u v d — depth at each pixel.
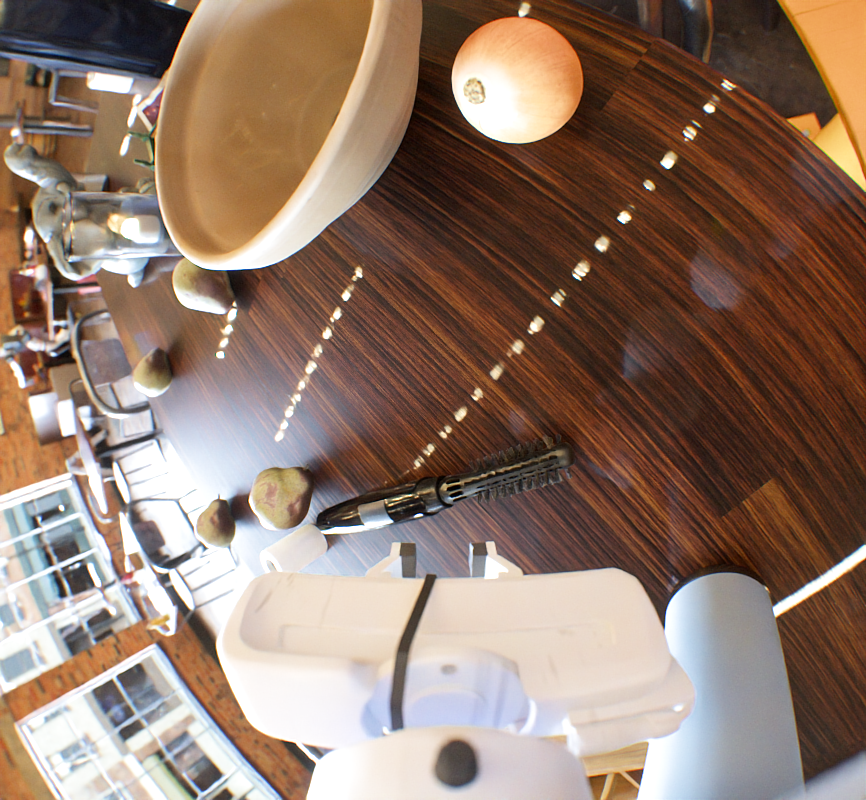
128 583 4.310
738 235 0.173
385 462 0.370
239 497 0.571
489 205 0.255
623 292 0.222
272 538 0.542
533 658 0.127
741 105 0.146
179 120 0.272
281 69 0.278
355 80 0.148
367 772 0.070
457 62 0.171
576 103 0.175
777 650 0.135
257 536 0.571
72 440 5.066
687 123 0.169
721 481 0.210
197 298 0.404
